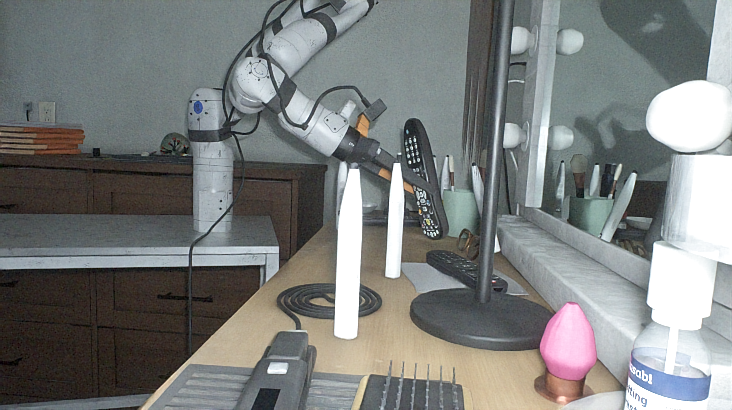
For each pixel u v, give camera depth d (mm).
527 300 548
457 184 1810
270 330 461
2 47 1895
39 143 1584
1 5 1874
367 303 540
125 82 1870
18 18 1875
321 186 1780
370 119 835
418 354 423
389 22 1758
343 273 440
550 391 362
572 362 345
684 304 225
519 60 1331
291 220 1397
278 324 477
